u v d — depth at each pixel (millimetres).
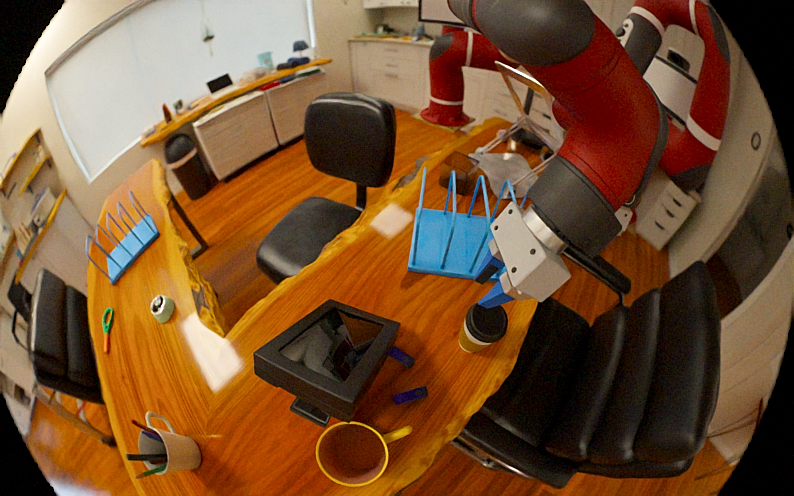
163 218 645
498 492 697
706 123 148
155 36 922
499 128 936
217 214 1763
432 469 805
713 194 787
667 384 219
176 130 1657
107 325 387
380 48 2285
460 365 395
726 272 1198
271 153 2283
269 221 1685
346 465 287
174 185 1929
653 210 1365
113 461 487
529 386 573
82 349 355
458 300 471
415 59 2145
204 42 1279
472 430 384
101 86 769
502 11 108
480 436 374
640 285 1280
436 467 810
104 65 665
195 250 1476
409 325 443
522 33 104
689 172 259
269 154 2274
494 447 357
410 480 284
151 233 581
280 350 284
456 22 609
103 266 522
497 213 614
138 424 186
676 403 169
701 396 120
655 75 290
